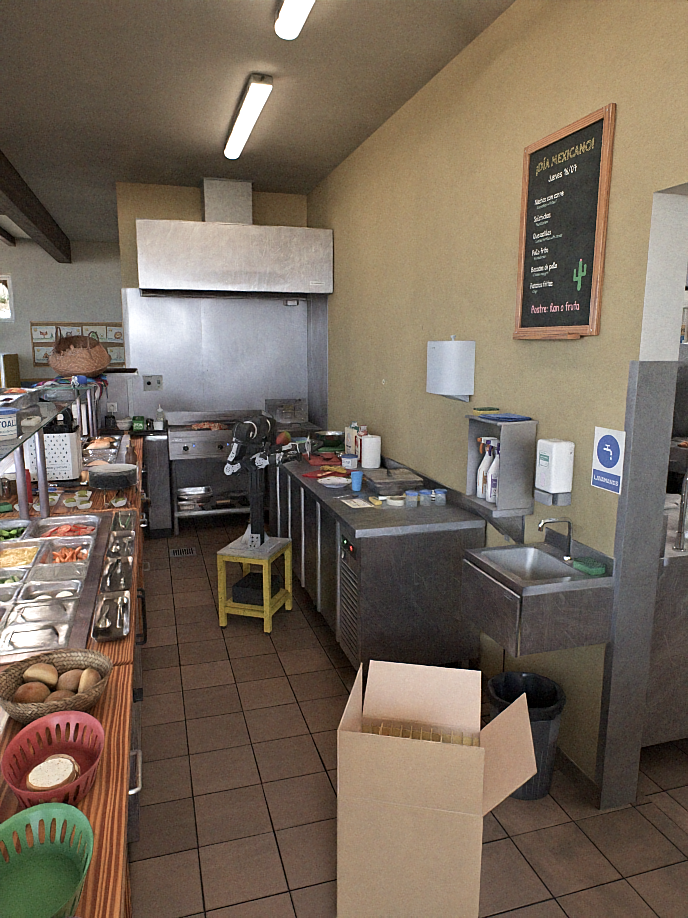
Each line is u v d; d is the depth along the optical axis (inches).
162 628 148.35
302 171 201.87
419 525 113.60
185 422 235.11
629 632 86.69
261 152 181.89
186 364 232.48
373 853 70.72
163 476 210.44
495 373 112.61
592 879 79.24
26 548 94.80
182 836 85.93
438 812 68.26
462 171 120.43
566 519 90.62
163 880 78.87
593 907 75.29
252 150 180.03
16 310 338.86
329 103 144.52
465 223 120.32
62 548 94.94
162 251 189.01
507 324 108.07
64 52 119.57
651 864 81.57
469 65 115.94
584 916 74.10
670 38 72.38
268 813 90.28
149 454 207.91
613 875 79.84
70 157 187.50
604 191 82.62
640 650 87.83
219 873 79.93
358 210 179.07
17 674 54.59
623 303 81.59
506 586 87.70
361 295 180.25
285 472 171.62
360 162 175.45
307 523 149.55
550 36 93.10
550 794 94.30
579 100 87.72
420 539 114.32
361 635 114.29
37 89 137.13
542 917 74.00
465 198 119.84
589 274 86.74
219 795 93.75
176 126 160.28
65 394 146.49
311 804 91.93
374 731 84.25
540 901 76.21
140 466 155.54
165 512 212.70
